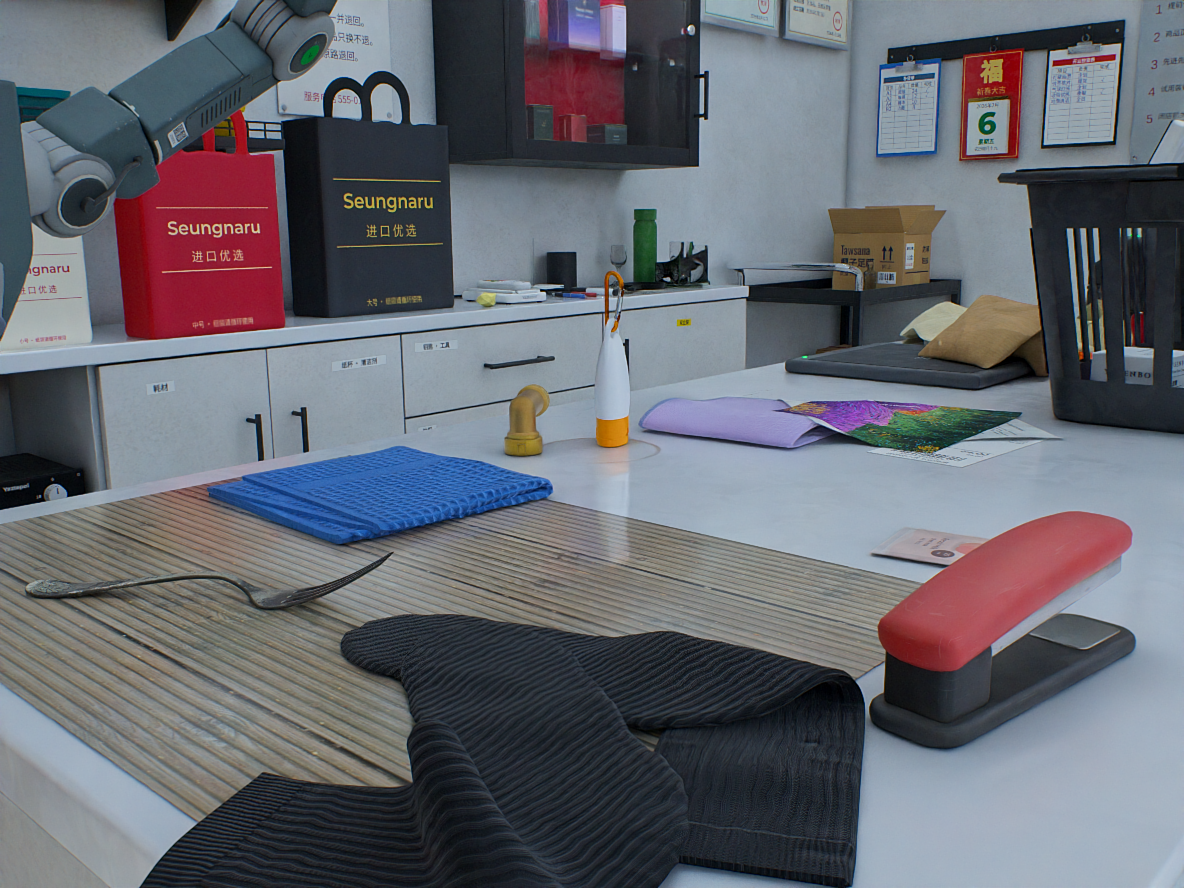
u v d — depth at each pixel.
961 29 3.671
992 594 0.392
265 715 0.412
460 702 0.408
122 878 0.344
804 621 0.500
